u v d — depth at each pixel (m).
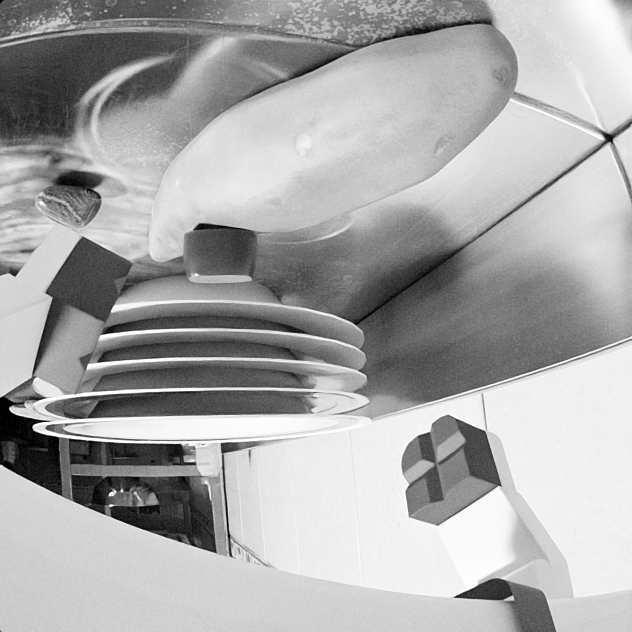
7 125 0.163
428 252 0.346
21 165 0.194
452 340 0.350
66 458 1.296
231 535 1.387
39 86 0.147
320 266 0.357
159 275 0.345
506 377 0.293
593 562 0.230
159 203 0.199
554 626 0.052
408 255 0.349
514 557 0.085
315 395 0.328
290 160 0.151
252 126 0.153
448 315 0.355
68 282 0.062
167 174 0.189
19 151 0.183
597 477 0.243
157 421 0.443
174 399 0.305
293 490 0.797
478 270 0.322
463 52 0.132
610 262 0.216
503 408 0.332
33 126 0.170
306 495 0.730
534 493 0.293
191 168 0.172
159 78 0.162
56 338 0.063
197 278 0.191
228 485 1.409
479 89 0.135
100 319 0.062
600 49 0.145
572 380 0.271
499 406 0.336
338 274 0.374
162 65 0.155
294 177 0.154
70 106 0.165
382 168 0.150
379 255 0.345
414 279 0.397
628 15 0.118
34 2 0.102
